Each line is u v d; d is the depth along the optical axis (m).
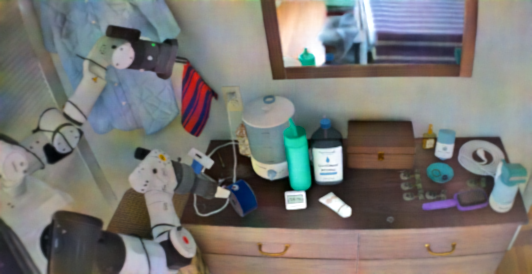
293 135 1.252
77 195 1.761
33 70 1.442
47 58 1.527
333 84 1.458
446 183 1.315
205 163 1.123
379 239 1.268
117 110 1.566
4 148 0.662
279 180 1.451
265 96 1.403
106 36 0.977
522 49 1.218
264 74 1.475
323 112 1.543
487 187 1.263
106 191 1.997
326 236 1.293
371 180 1.385
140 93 1.458
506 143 1.490
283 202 1.365
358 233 1.291
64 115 0.973
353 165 1.436
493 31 1.206
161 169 1.003
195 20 1.372
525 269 1.772
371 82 1.427
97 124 1.587
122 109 1.562
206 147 1.752
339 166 1.342
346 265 1.388
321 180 1.384
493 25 1.192
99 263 0.642
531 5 1.101
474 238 1.210
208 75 1.513
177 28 1.287
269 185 1.438
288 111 1.338
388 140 1.378
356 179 1.400
